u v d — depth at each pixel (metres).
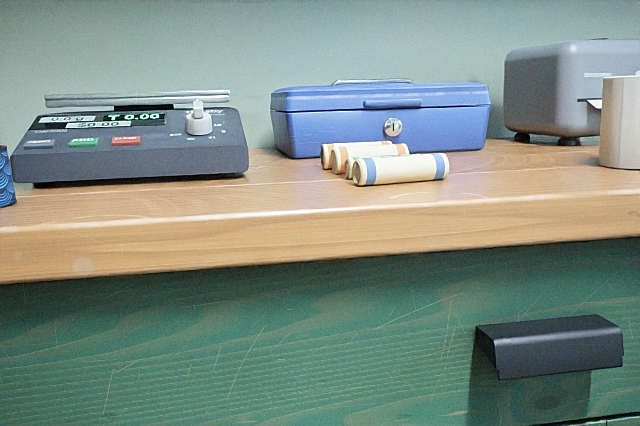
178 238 0.392
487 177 0.527
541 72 0.810
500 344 0.439
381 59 0.946
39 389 0.417
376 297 0.449
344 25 0.927
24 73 0.861
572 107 0.772
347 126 0.728
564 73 0.769
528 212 0.432
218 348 0.434
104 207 0.433
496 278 0.463
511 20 0.972
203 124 0.572
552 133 0.806
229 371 0.439
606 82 0.561
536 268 0.468
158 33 0.883
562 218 0.437
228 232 0.397
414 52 0.953
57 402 0.421
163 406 0.434
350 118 0.726
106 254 0.386
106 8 0.866
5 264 0.376
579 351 0.448
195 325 0.429
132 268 0.390
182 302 0.424
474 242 0.428
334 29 0.926
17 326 0.408
